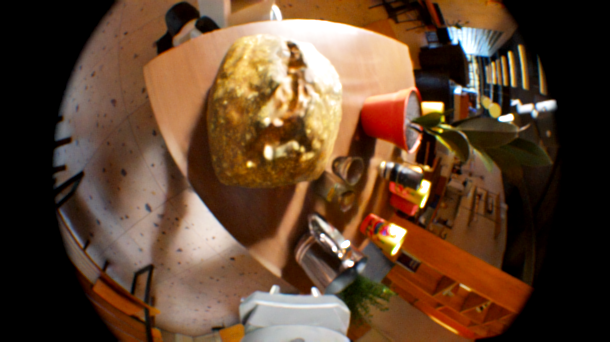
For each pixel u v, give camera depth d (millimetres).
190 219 742
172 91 97
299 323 73
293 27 141
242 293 1169
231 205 176
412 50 1701
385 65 264
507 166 64
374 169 341
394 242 296
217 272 942
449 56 1274
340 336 50
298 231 258
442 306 495
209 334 1005
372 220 378
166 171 594
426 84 626
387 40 247
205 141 137
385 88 284
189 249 764
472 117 115
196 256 806
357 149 281
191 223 750
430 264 594
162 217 613
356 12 898
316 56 108
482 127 86
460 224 1722
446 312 460
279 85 85
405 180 289
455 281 414
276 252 245
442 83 542
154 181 552
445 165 2382
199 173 142
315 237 243
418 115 222
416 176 269
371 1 919
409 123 205
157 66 72
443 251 611
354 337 989
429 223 1851
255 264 1152
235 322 1266
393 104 188
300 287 341
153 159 525
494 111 1144
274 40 84
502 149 67
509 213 928
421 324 579
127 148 389
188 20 212
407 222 953
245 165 109
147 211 536
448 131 143
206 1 79
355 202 335
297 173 133
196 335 868
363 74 234
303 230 265
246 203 187
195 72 105
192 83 108
